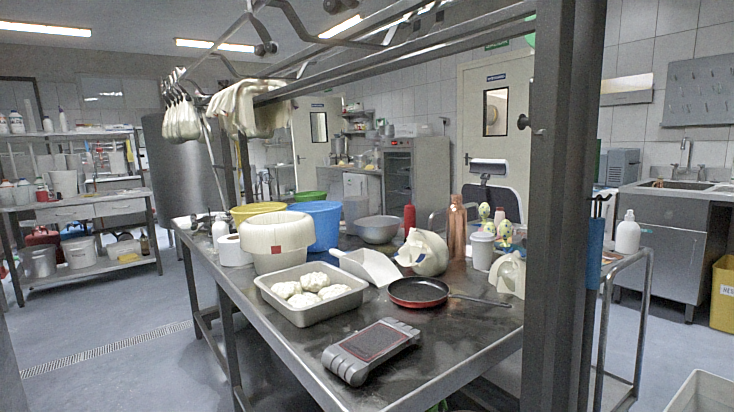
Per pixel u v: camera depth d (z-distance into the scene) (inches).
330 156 253.05
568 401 33.38
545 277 27.99
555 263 28.32
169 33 199.53
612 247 61.18
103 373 86.37
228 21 184.61
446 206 178.39
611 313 102.29
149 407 74.35
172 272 152.89
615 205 104.45
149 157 164.58
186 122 93.00
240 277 54.34
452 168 181.23
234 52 248.64
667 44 106.82
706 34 99.80
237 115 78.64
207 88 265.21
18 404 57.68
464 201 105.52
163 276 148.71
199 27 191.82
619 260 55.21
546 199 26.97
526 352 30.42
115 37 201.92
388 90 211.75
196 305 97.25
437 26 51.54
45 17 166.72
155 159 161.83
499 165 92.23
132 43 215.17
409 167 162.13
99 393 79.36
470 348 33.55
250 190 105.43
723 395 50.98
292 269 49.59
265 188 300.83
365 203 73.86
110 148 232.82
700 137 104.04
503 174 91.34
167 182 162.26
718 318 91.14
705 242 88.26
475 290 45.75
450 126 178.15
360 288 41.95
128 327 107.90
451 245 56.37
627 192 99.86
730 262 97.46
